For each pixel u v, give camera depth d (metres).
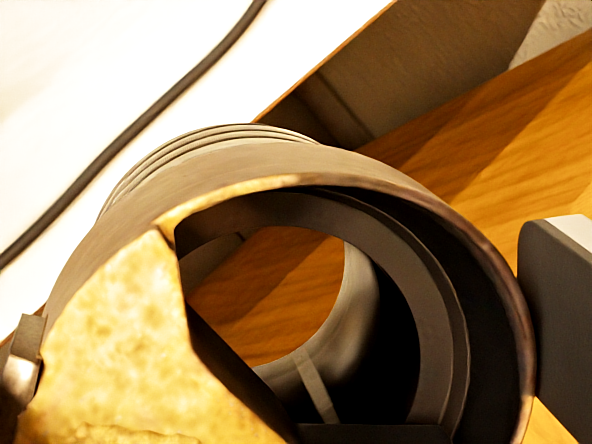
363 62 1.189
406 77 1.147
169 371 0.101
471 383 0.139
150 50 0.503
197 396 0.101
